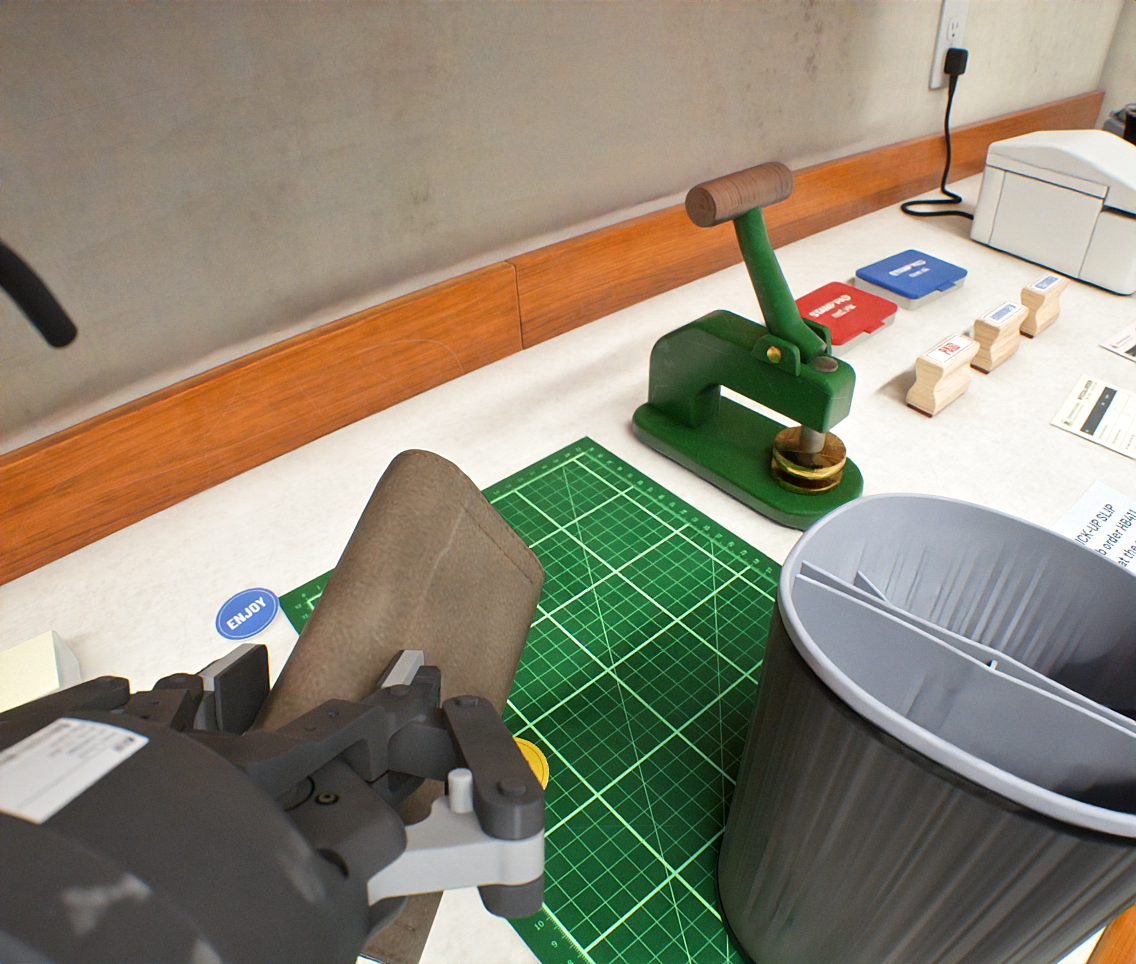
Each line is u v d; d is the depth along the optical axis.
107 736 0.091
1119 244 0.694
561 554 0.449
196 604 0.427
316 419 0.547
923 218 0.902
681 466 0.515
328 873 0.103
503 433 0.554
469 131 0.536
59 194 0.382
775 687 0.186
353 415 0.567
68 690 0.169
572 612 0.413
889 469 0.504
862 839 0.169
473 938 0.278
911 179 0.941
